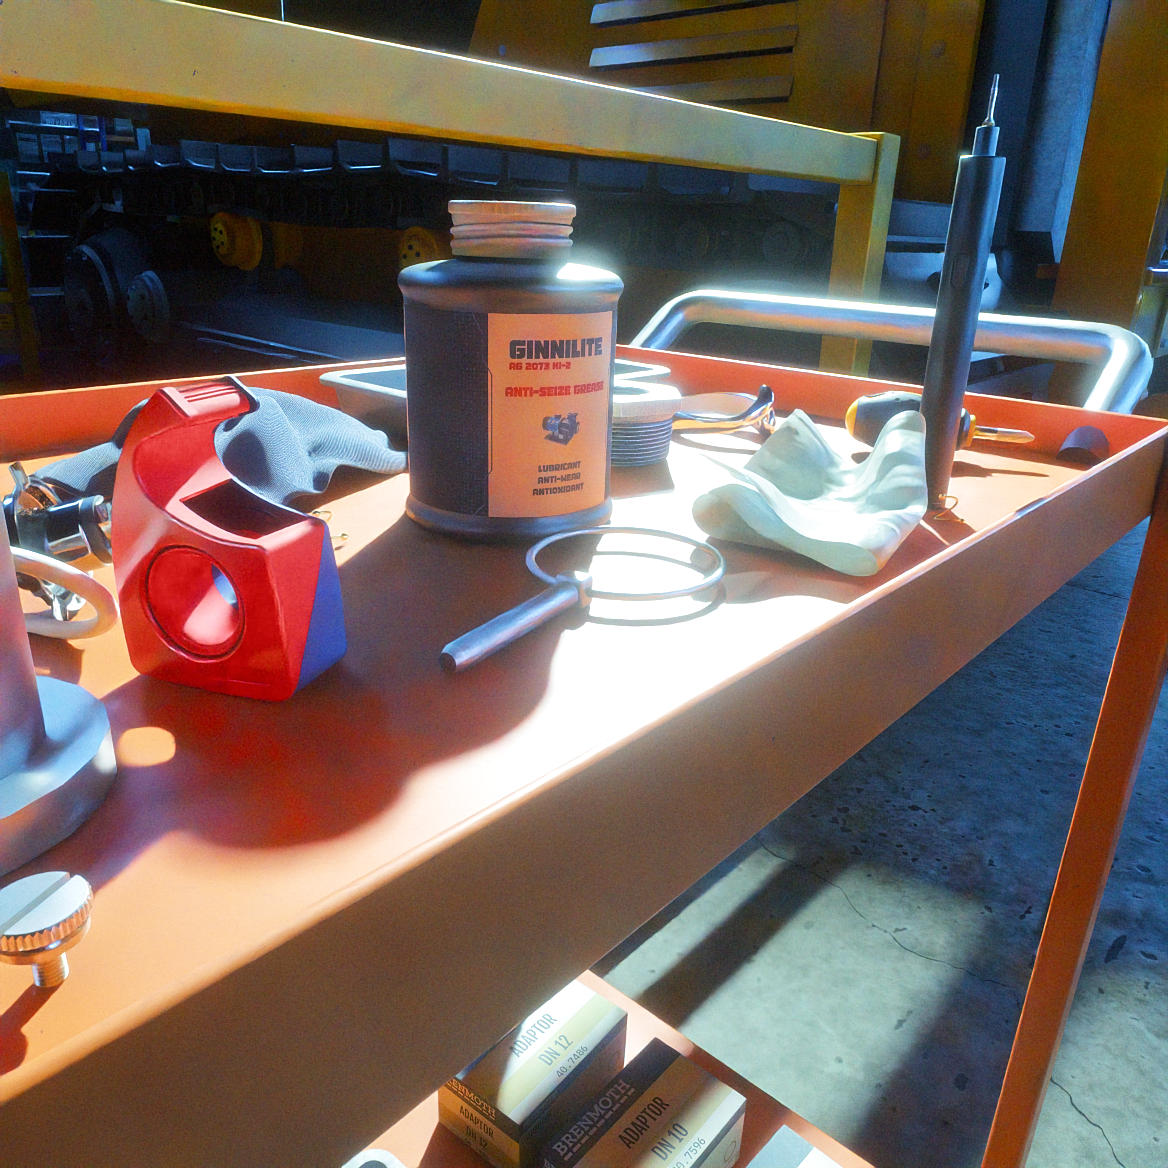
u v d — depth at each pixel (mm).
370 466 446
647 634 294
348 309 2755
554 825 164
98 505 283
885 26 1956
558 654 278
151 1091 114
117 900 173
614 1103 762
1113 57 1689
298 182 2725
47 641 275
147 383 521
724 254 1946
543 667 269
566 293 339
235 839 191
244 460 389
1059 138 1859
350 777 213
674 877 203
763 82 2145
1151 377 2844
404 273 356
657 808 189
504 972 164
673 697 255
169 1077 116
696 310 779
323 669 253
